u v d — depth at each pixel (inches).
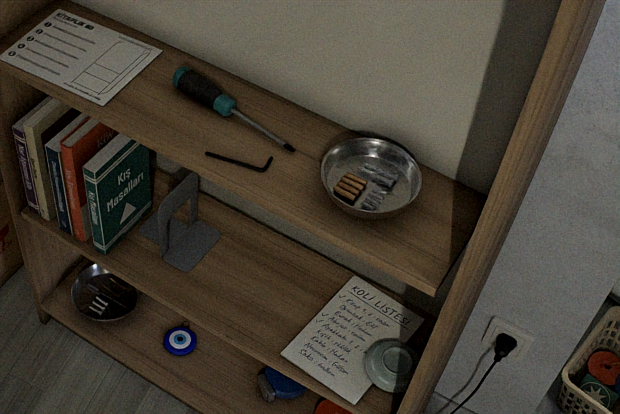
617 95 41.59
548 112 35.24
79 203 55.58
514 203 42.75
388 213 41.77
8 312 71.18
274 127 46.41
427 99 43.46
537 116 31.02
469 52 40.90
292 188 43.61
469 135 43.29
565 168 46.44
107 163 52.62
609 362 72.63
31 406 65.59
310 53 45.58
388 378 53.02
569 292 52.36
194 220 60.52
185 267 58.03
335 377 53.37
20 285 73.18
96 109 46.04
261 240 60.32
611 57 40.39
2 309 71.30
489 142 42.91
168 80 48.13
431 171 45.41
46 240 65.16
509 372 60.70
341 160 44.57
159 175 63.39
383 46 43.14
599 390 70.51
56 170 54.12
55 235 59.00
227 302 56.58
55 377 67.64
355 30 43.47
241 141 45.46
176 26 49.20
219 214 61.49
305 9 44.29
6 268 72.22
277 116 47.00
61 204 56.71
